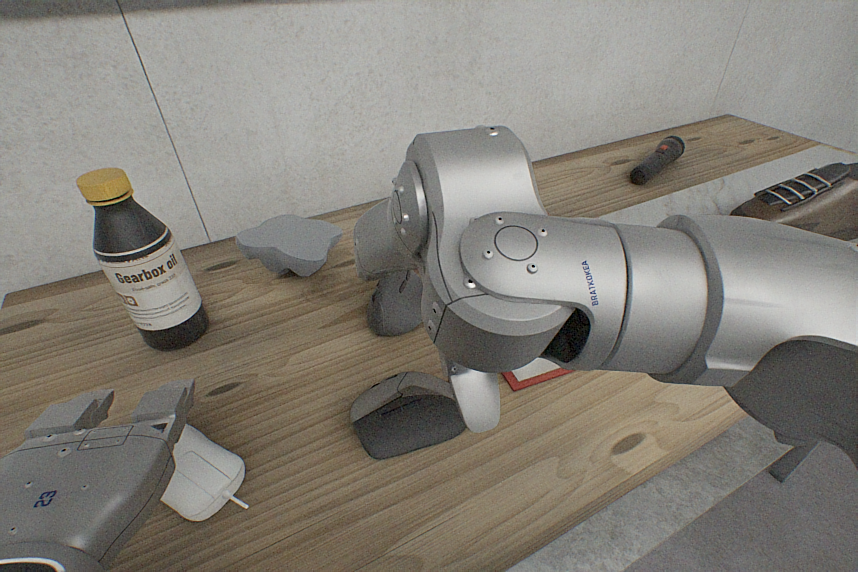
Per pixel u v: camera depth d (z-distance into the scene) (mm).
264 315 576
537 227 160
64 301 600
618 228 169
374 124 739
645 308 155
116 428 273
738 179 867
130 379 496
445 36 714
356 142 741
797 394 174
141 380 495
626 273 155
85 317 575
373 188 803
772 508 1258
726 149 983
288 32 609
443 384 433
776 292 153
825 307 152
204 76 591
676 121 1094
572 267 153
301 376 498
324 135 710
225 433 443
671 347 161
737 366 160
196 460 386
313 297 603
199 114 612
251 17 581
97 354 525
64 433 271
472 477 406
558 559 1001
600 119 971
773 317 152
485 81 791
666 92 1022
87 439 263
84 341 542
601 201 802
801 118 1364
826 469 1347
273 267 609
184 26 553
